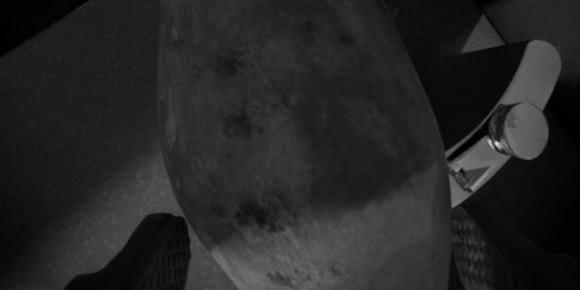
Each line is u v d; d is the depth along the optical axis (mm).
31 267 209
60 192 220
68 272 212
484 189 275
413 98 107
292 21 103
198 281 225
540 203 282
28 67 230
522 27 283
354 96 97
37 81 230
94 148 229
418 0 295
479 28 301
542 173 287
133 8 251
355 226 91
